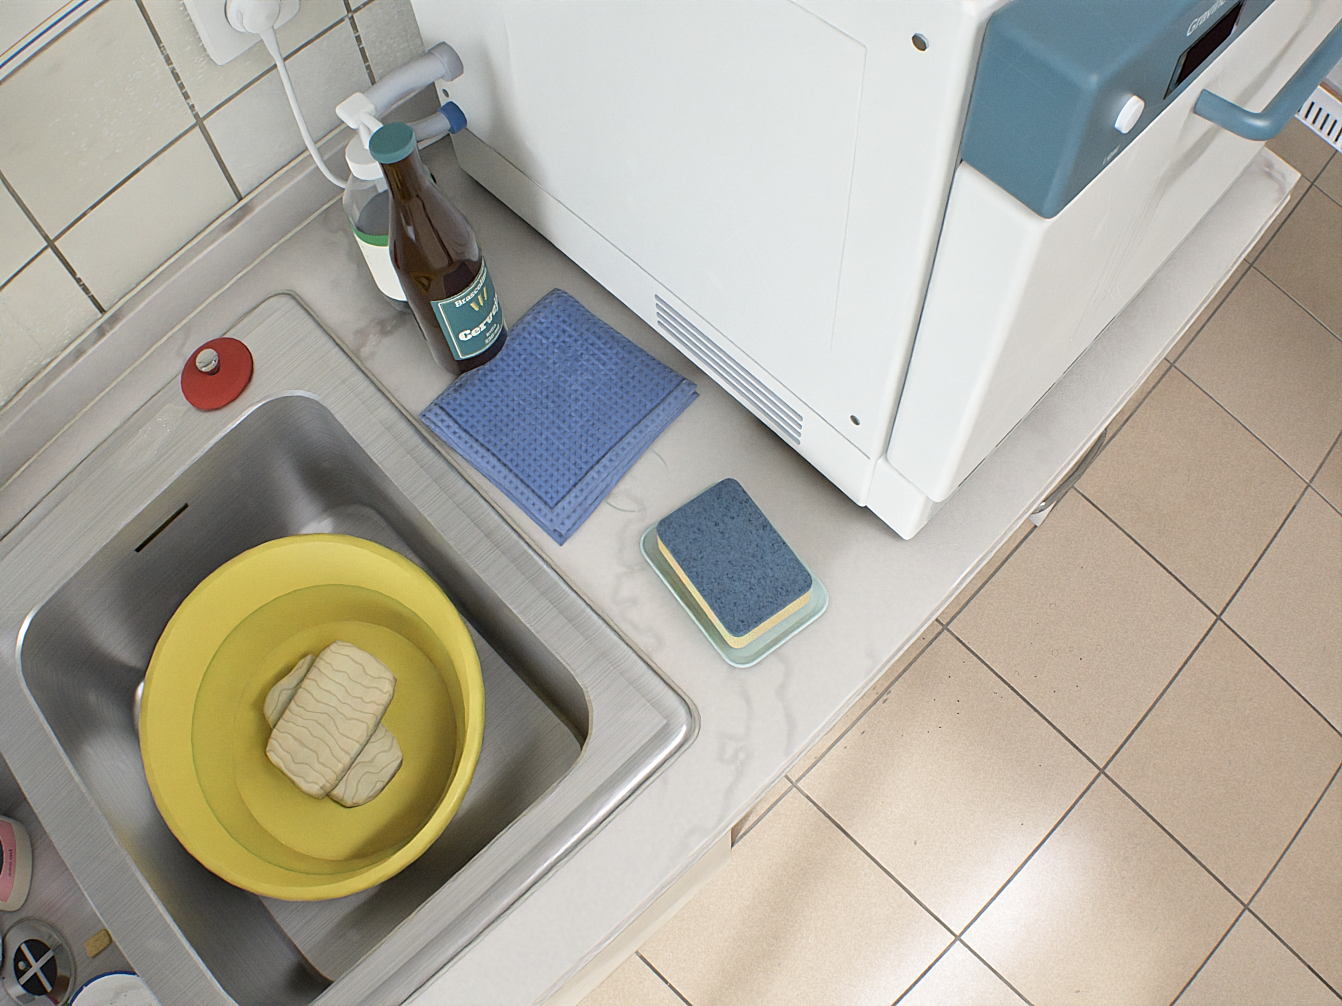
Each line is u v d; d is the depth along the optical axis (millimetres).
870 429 663
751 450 795
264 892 728
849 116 462
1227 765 1539
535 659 818
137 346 847
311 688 843
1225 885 1462
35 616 769
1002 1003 1421
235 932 748
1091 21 359
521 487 782
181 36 700
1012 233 438
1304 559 1670
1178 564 1682
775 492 780
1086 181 415
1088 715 1591
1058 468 778
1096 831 1516
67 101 659
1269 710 1569
